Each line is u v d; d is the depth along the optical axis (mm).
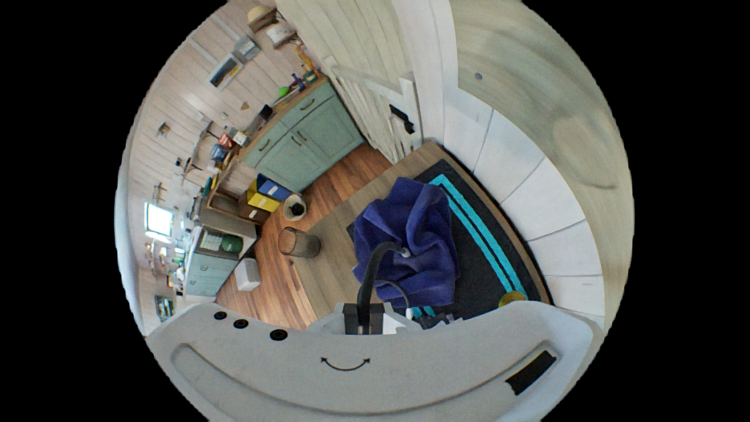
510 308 55
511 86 92
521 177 192
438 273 279
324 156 1432
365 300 94
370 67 837
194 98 418
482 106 177
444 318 262
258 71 700
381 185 398
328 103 1009
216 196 1285
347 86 822
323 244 407
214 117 729
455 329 53
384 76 947
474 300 256
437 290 278
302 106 919
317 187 1630
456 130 289
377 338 53
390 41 675
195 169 897
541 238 197
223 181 1278
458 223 310
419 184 360
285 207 1531
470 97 184
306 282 395
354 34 556
